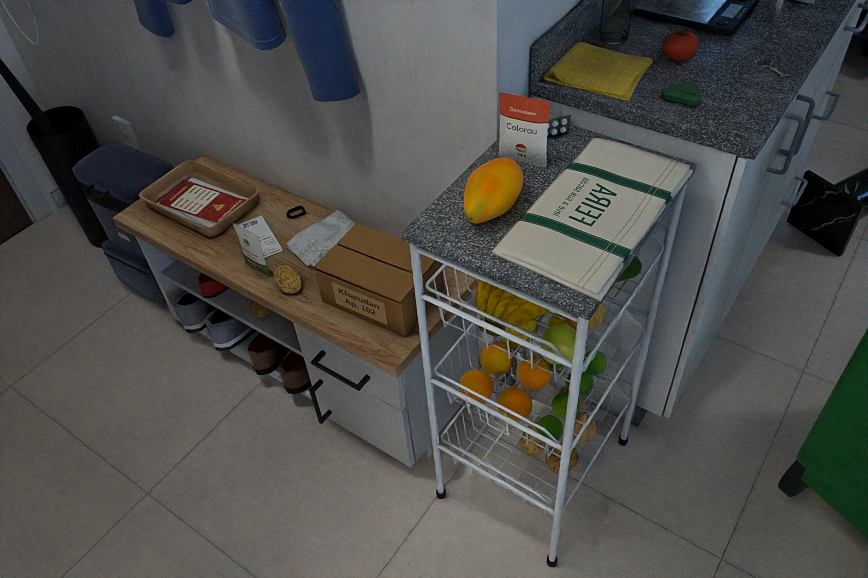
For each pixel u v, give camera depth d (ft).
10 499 6.032
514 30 4.084
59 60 7.245
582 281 3.383
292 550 5.552
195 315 6.751
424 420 5.627
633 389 5.447
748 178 4.265
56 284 7.827
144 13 5.376
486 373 4.824
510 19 3.999
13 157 8.050
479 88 4.247
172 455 6.220
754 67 4.386
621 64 4.493
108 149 6.898
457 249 3.651
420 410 5.487
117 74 6.720
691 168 3.971
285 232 5.842
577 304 3.337
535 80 4.430
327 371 5.223
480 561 5.390
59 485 6.093
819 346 6.542
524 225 3.700
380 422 5.569
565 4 4.499
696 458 5.853
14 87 6.661
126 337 7.214
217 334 6.541
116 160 6.760
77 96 7.518
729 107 4.111
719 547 5.337
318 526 5.673
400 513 5.701
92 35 6.542
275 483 5.963
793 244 7.465
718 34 4.692
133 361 6.989
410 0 4.141
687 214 4.402
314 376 5.773
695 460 5.841
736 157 3.990
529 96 4.573
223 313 6.758
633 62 4.493
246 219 5.992
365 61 4.670
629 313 4.933
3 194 8.163
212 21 5.361
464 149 4.638
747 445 5.902
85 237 8.347
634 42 4.696
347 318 5.143
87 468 6.189
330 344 5.223
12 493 6.071
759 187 4.870
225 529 5.711
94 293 7.688
